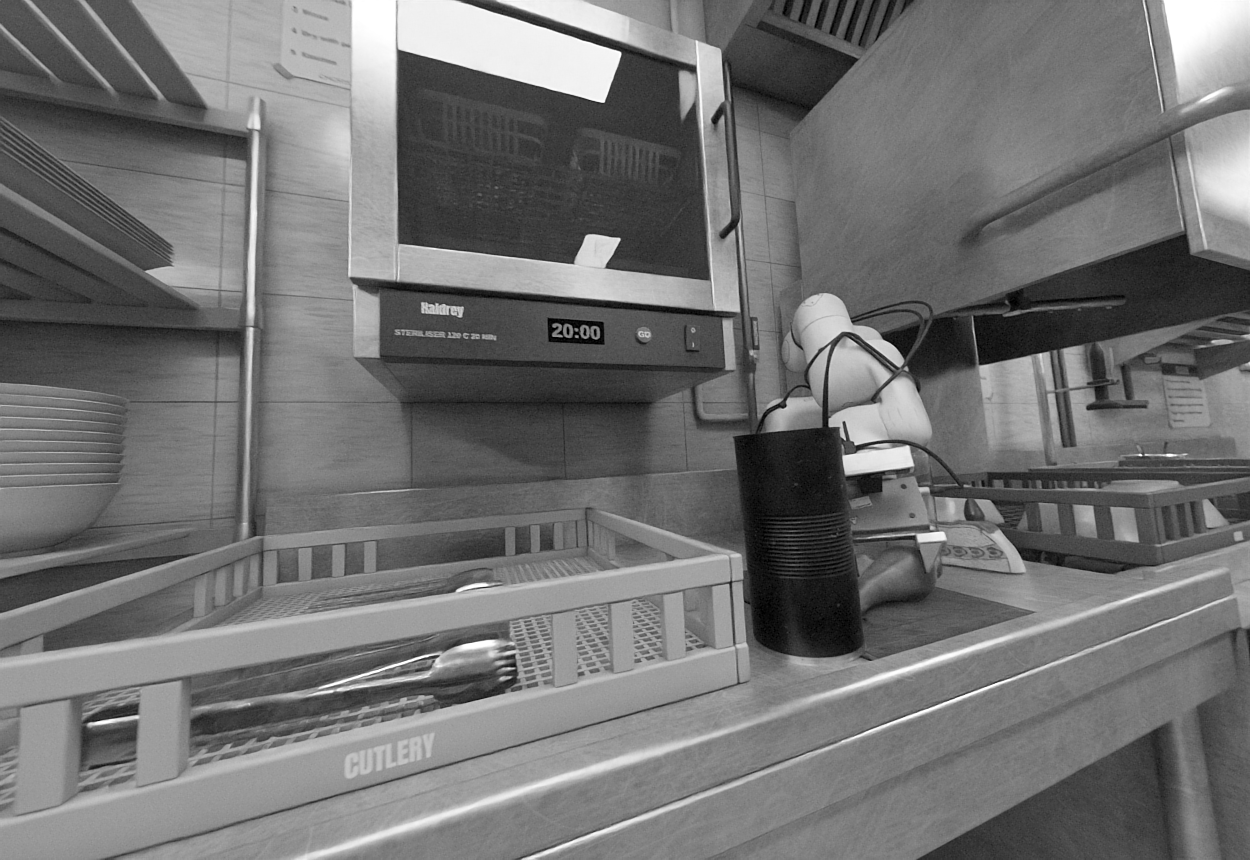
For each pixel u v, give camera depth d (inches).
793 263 49.66
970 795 12.10
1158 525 23.47
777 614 15.07
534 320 23.24
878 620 17.75
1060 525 26.97
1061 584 21.25
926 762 11.45
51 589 25.96
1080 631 14.43
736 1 42.65
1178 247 37.00
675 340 26.23
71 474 19.14
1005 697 12.79
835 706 10.58
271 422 30.65
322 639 9.77
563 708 11.47
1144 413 74.99
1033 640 13.52
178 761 8.78
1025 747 13.11
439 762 10.34
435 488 32.59
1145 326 38.89
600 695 11.85
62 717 8.24
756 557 15.75
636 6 45.47
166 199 29.80
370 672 13.48
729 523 41.37
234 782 9.00
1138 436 73.47
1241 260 20.84
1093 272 42.08
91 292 25.15
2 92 26.56
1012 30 26.18
